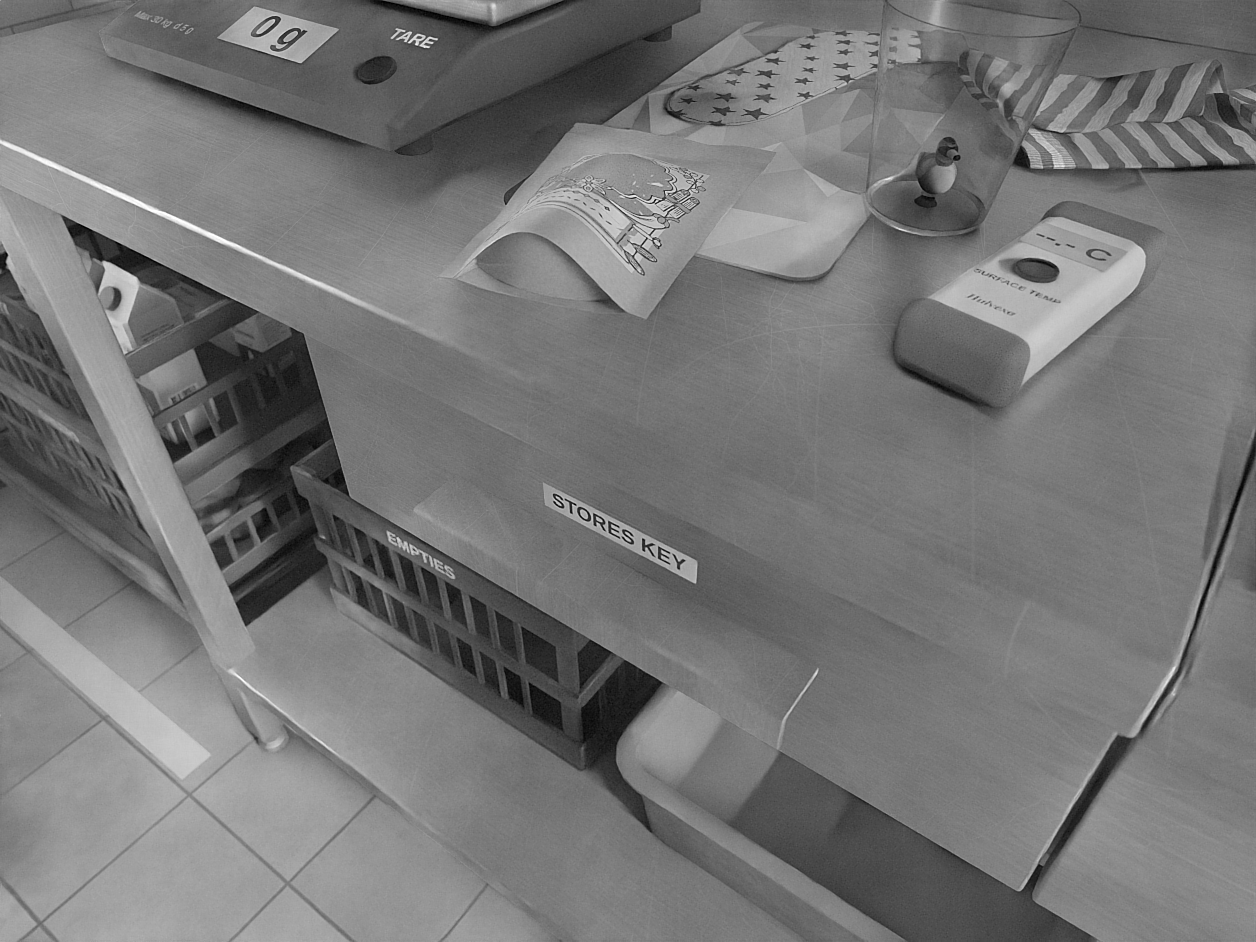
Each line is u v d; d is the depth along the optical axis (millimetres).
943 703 386
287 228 497
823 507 335
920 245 480
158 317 1125
